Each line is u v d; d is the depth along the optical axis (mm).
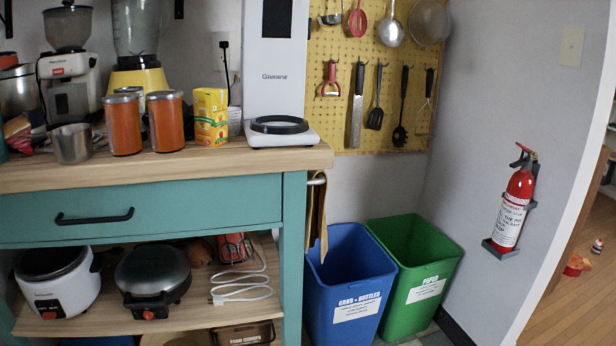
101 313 656
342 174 1208
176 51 852
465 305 1128
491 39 917
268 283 851
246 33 582
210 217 594
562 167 731
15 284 740
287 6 582
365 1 957
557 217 753
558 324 1218
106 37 760
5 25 598
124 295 664
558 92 717
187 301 751
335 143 1124
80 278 614
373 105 1115
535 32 752
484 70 970
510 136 902
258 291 818
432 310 1196
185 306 734
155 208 548
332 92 1046
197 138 571
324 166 596
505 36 860
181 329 674
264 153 549
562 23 661
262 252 984
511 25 829
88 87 670
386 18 981
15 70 440
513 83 864
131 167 475
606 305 1285
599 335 1103
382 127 1162
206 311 728
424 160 1319
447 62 1141
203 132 558
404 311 1122
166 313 666
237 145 580
